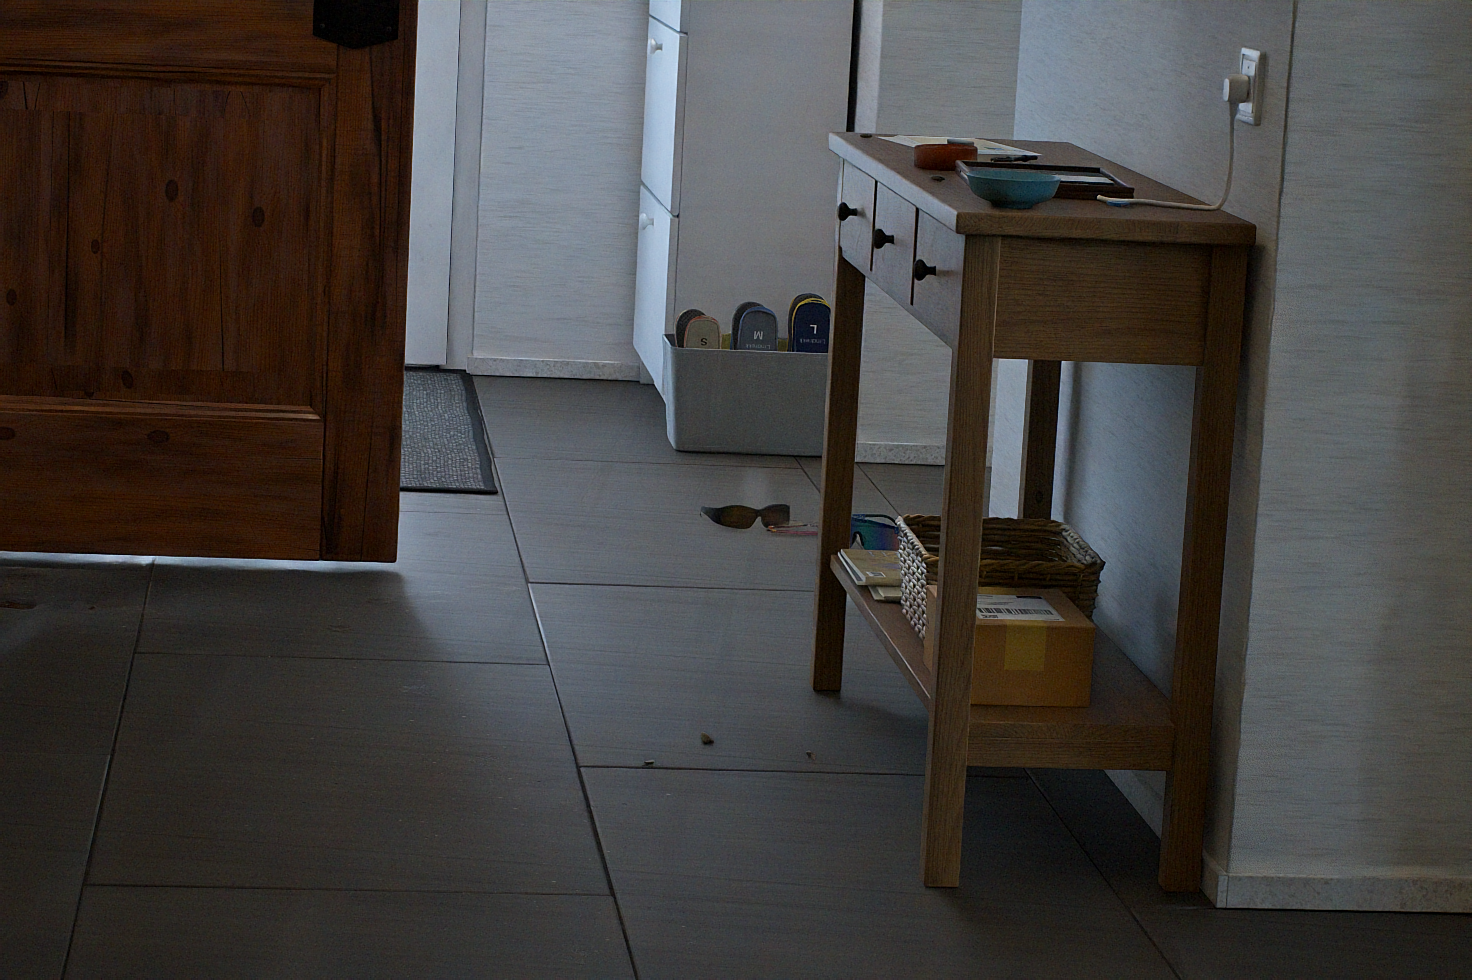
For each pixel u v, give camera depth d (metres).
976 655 4.511
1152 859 4.637
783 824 4.711
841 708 5.355
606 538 6.534
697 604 6.024
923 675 4.667
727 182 7.623
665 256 7.688
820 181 7.643
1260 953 4.267
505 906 4.292
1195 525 4.415
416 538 6.446
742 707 5.327
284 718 5.120
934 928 4.295
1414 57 4.294
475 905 4.290
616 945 4.165
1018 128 5.887
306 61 5.992
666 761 4.994
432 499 6.823
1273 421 4.351
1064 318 4.361
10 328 6.021
